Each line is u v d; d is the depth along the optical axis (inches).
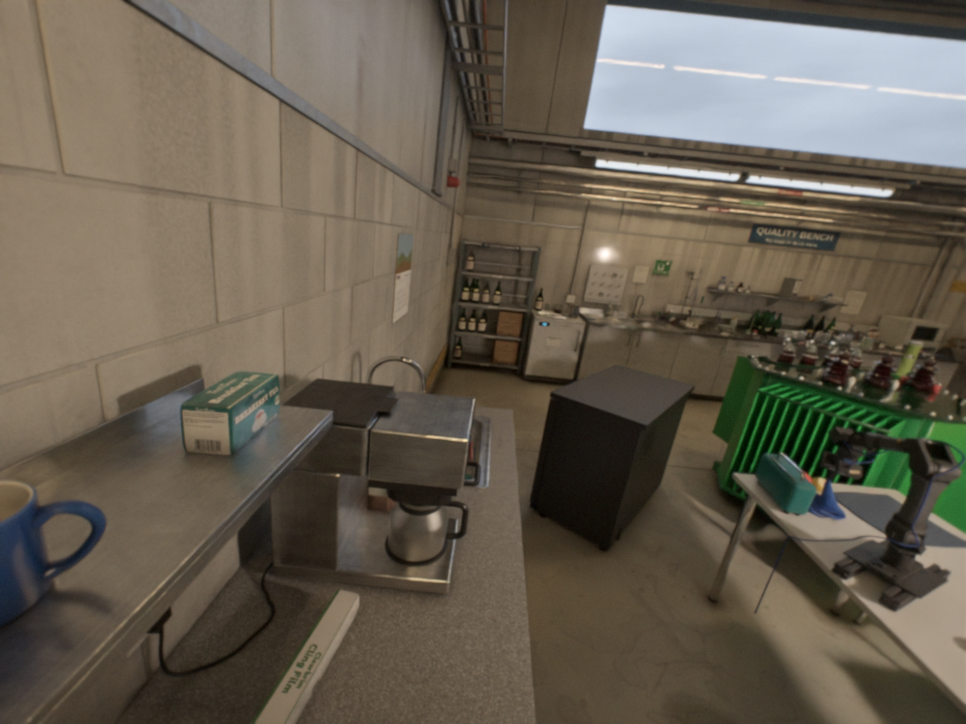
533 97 174.60
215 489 18.47
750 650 67.69
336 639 28.69
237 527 17.67
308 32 34.35
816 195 176.59
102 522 13.12
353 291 54.40
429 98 83.97
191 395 26.12
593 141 166.84
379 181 58.89
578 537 89.98
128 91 19.30
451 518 41.60
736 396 121.27
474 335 190.69
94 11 17.31
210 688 26.00
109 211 19.19
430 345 138.67
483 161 177.23
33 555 12.14
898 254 188.33
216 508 17.30
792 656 67.41
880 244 187.31
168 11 20.65
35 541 12.18
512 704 26.88
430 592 34.62
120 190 19.66
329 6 37.28
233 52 25.64
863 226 180.66
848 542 56.40
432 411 33.96
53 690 10.36
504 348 195.29
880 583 49.39
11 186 15.26
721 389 183.50
